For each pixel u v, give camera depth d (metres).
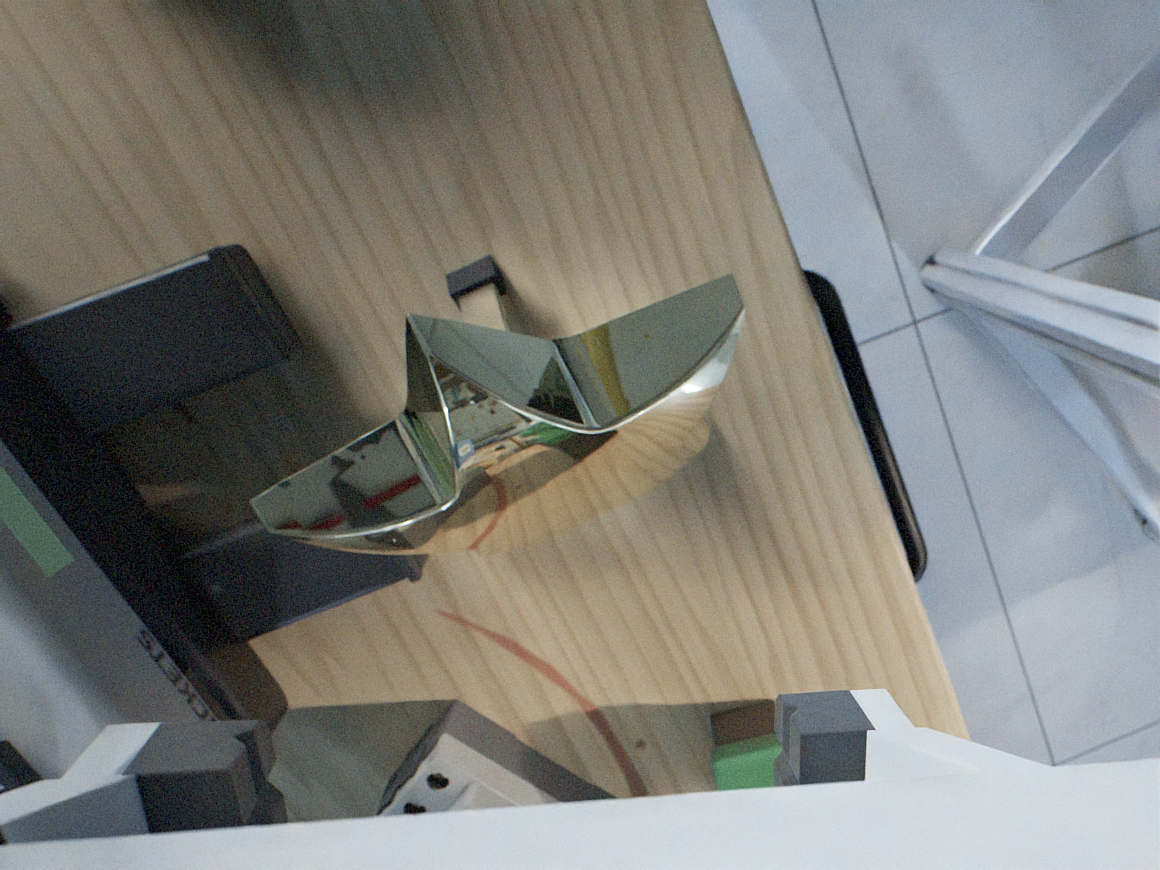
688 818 0.092
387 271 0.364
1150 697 1.539
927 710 0.489
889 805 0.097
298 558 0.375
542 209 0.367
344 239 0.357
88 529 0.333
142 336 0.336
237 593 0.375
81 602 0.313
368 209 0.355
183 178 0.339
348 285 0.363
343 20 0.332
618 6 0.348
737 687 0.461
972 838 0.093
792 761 0.140
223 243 0.349
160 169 0.337
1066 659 1.477
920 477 1.314
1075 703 1.512
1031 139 1.180
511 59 0.347
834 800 0.097
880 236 1.185
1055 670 1.480
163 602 0.352
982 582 1.396
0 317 0.330
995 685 1.467
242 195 0.345
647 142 0.366
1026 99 1.162
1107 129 1.067
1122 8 1.147
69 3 0.315
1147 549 1.435
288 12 0.328
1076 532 1.398
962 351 1.261
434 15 0.337
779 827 0.092
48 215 0.335
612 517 0.417
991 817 0.097
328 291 0.362
